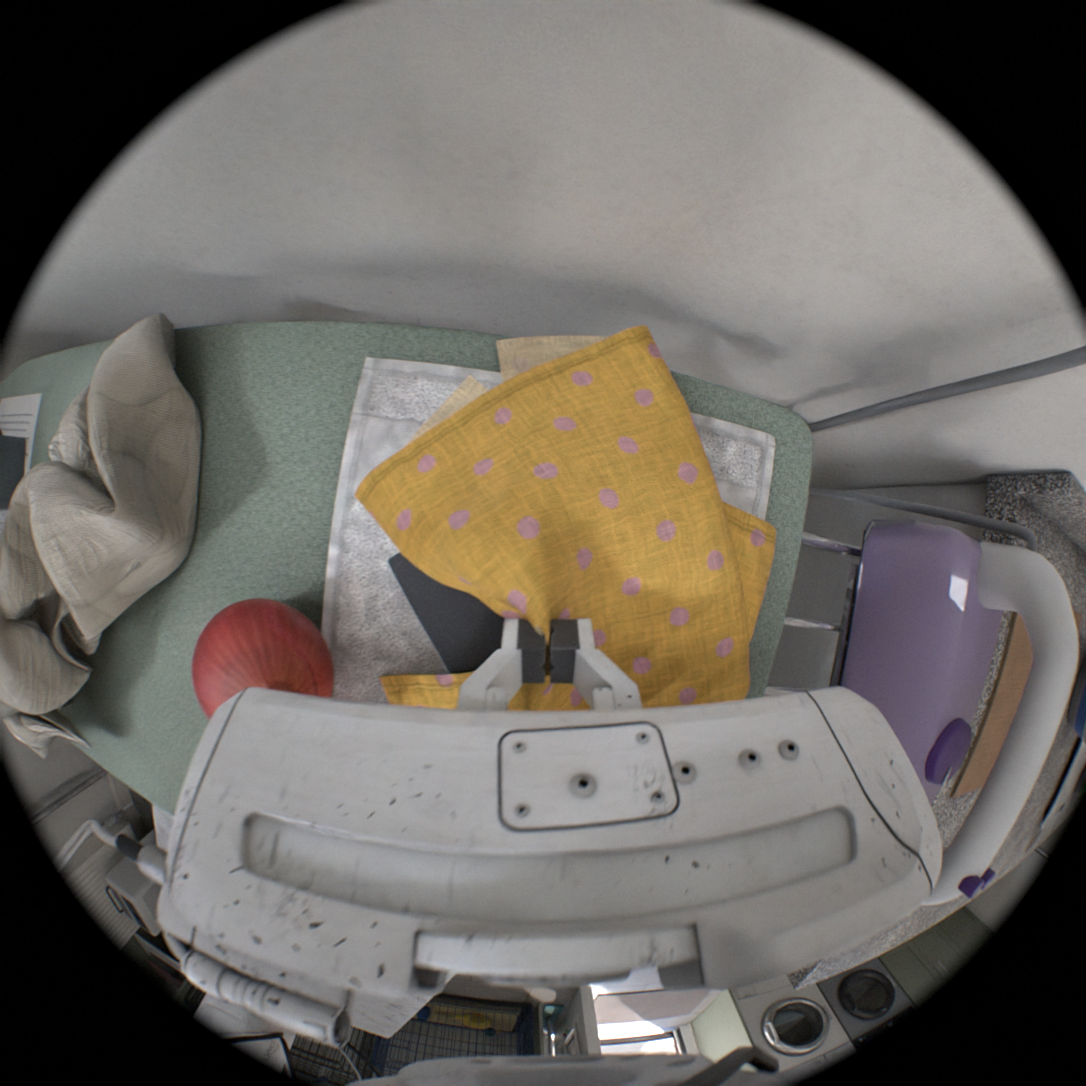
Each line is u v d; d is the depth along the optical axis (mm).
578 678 136
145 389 140
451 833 73
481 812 77
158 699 194
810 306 154
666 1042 1439
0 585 89
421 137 93
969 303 92
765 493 197
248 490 188
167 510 162
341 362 185
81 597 130
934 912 260
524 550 146
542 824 75
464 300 229
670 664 185
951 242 71
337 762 83
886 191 69
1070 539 217
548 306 225
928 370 156
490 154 103
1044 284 52
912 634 165
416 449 180
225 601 192
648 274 171
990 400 145
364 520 189
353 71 57
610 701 113
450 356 188
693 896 62
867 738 86
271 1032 150
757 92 55
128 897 640
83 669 159
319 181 112
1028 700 97
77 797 745
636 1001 1328
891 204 73
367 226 150
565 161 104
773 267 136
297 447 188
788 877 62
